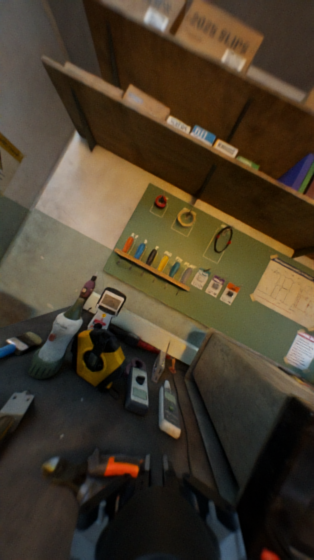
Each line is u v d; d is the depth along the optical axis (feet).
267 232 2.534
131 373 1.441
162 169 2.388
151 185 2.581
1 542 0.483
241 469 0.900
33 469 0.654
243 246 2.569
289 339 2.542
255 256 2.566
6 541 0.488
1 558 0.461
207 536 0.240
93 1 1.767
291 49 3.007
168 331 2.587
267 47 3.119
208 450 1.123
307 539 0.713
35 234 2.607
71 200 2.622
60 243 2.607
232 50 1.797
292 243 2.478
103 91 1.723
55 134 6.102
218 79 1.849
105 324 1.843
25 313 2.260
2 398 0.831
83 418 0.942
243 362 1.273
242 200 2.163
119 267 2.551
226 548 0.289
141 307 2.592
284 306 2.549
